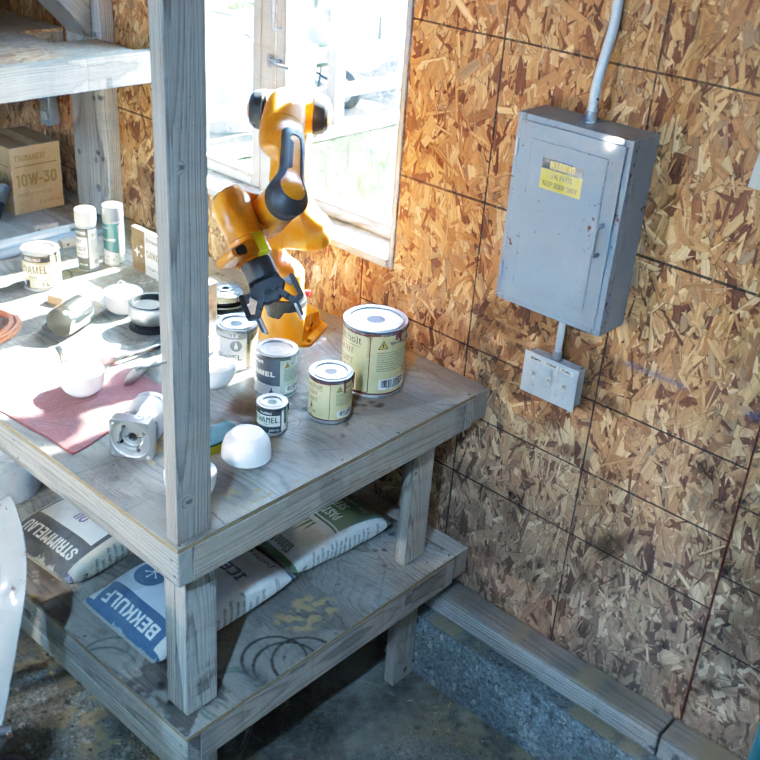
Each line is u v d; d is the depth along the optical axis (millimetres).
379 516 3081
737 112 2144
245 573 2749
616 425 2591
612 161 2243
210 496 2161
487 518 3002
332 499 2475
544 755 2968
